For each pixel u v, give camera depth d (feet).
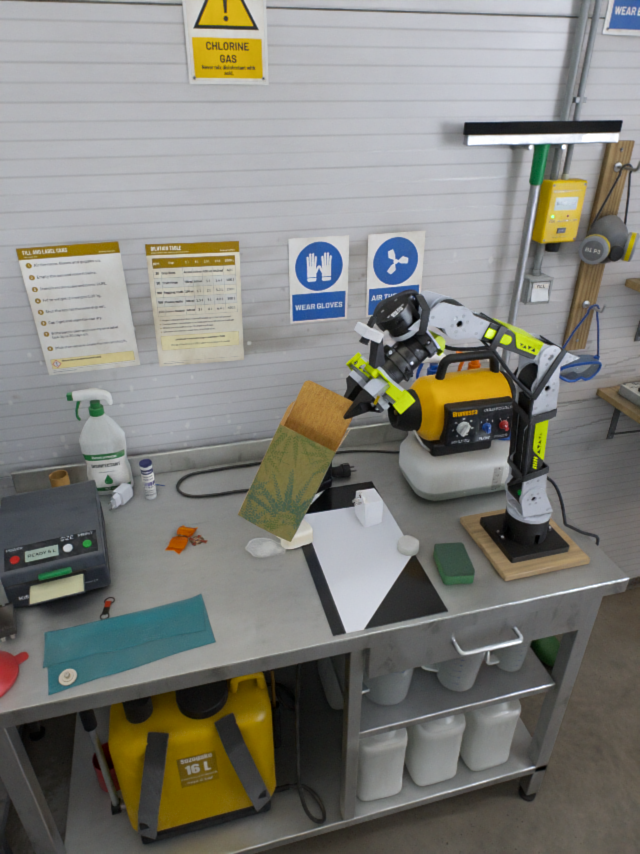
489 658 4.914
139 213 4.263
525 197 4.959
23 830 5.385
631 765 5.910
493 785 5.739
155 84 3.913
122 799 4.864
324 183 4.491
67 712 3.365
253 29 3.894
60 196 4.085
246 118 4.145
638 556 7.780
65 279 4.342
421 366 5.212
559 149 4.744
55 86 3.781
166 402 5.023
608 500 7.088
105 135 3.979
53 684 3.384
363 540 4.447
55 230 4.178
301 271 4.766
